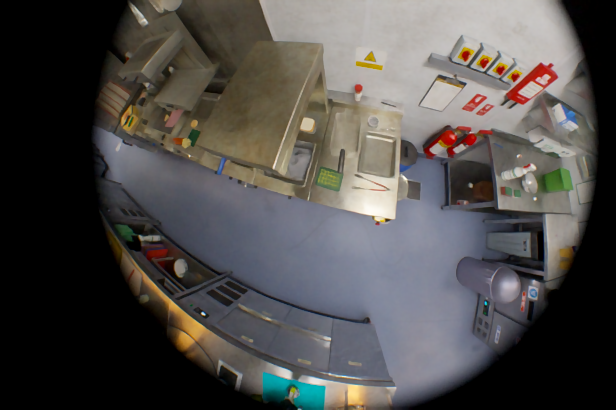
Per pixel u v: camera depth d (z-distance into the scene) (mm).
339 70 1031
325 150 1087
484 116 1038
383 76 994
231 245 1543
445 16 560
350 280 1452
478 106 972
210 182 1837
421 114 1248
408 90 1049
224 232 1597
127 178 1748
